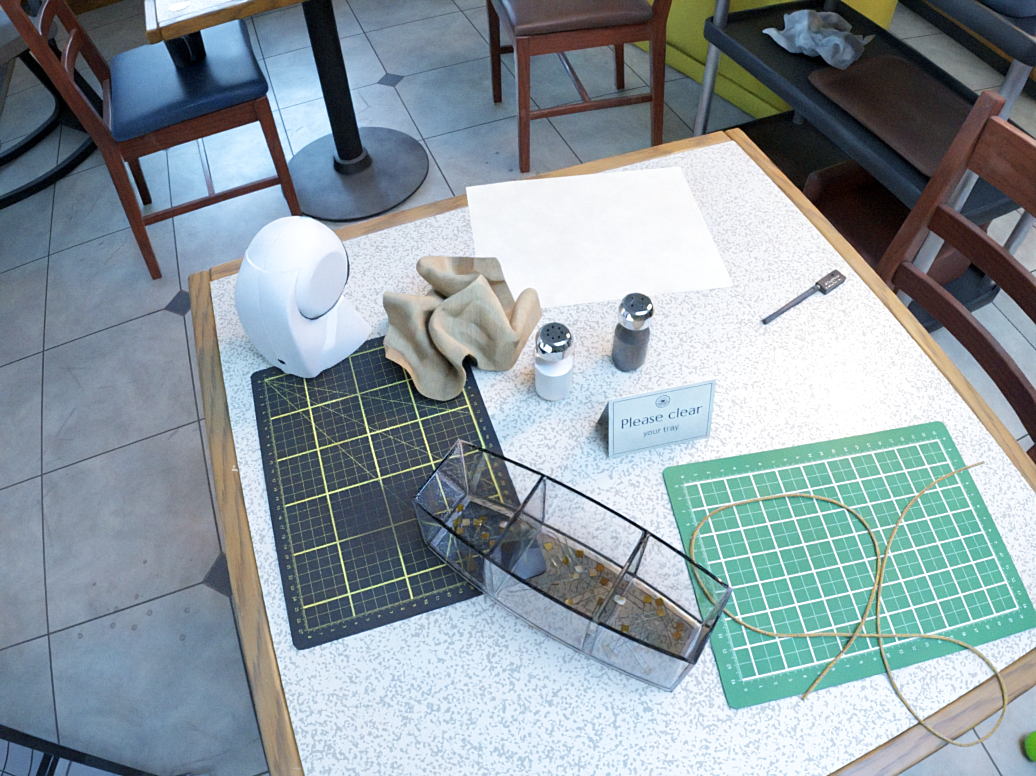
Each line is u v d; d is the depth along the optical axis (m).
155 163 2.183
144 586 1.360
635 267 0.804
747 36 1.582
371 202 1.986
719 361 0.725
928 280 0.997
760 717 0.523
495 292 0.743
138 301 1.821
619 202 0.869
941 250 1.429
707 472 0.648
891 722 0.514
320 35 1.694
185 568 1.384
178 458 1.536
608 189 0.884
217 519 1.448
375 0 2.799
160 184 2.115
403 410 0.694
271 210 2.016
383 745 0.518
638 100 1.975
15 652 1.269
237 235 1.958
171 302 1.813
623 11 1.728
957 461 0.646
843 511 0.620
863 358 0.724
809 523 0.615
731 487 0.638
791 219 0.851
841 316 0.758
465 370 0.721
